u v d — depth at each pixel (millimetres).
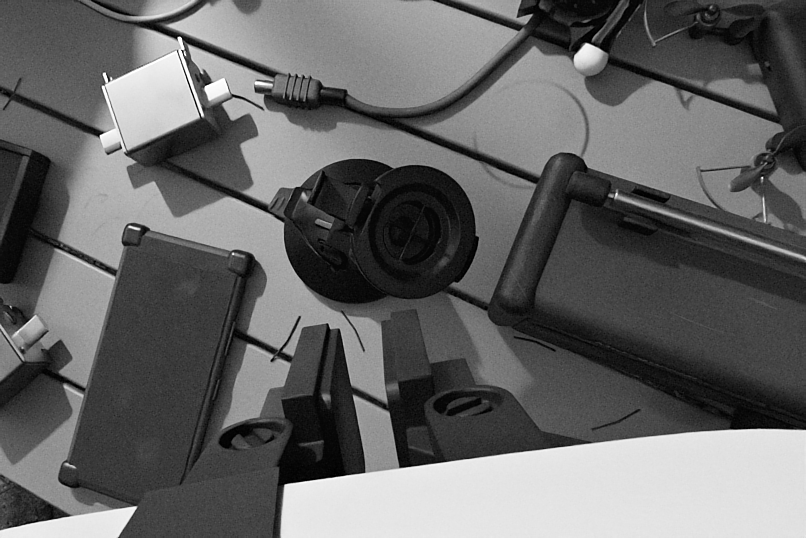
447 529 55
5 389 430
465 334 393
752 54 370
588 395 378
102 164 444
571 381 381
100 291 441
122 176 441
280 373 415
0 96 462
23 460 446
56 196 450
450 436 90
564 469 63
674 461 61
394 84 408
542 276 276
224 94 410
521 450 83
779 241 247
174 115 402
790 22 344
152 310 420
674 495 55
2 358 420
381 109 401
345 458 115
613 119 382
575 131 386
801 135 339
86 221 445
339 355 134
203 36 434
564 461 65
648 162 377
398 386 106
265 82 413
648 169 377
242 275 410
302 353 126
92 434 424
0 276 438
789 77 346
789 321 257
